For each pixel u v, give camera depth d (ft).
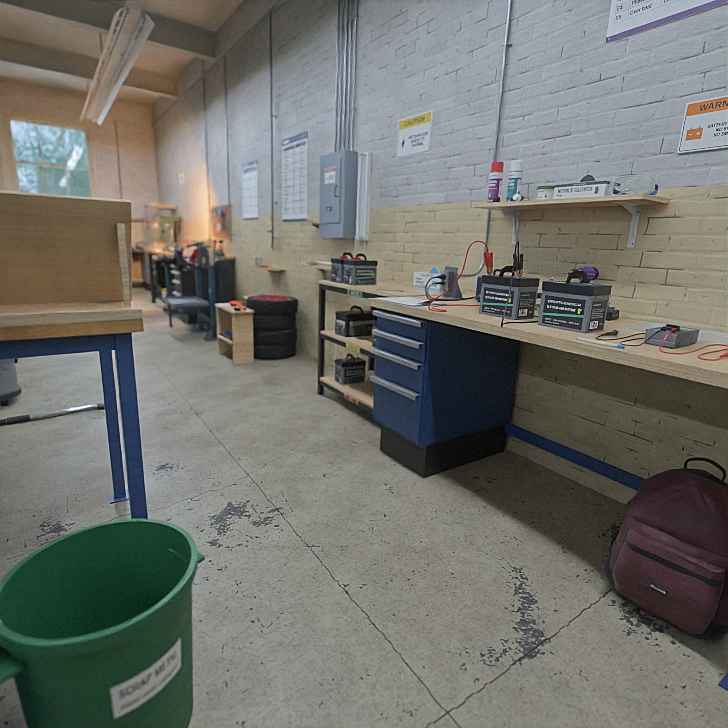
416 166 10.023
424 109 9.636
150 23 13.395
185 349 15.442
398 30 10.036
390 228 11.003
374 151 11.199
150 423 9.265
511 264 8.244
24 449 7.946
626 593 4.872
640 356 4.226
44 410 9.703
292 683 3.949
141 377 12.219
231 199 19.884
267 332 14.268
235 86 18.133
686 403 6.159
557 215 7.409
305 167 14.112
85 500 6.513
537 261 7.800
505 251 8.322
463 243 9.136
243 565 5.350
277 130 15.469
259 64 16.087
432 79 9.356
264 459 7.951
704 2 5.526
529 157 7.715
